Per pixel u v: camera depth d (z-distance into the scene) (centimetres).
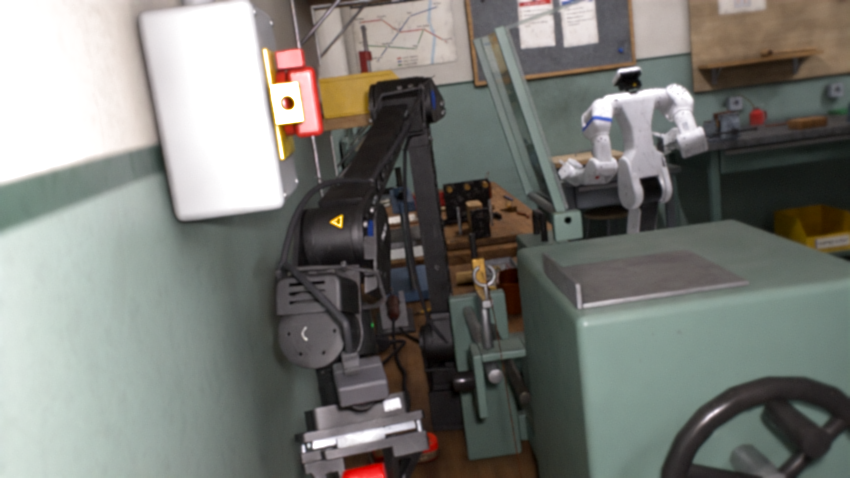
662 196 391.9
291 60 51.2
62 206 33.1
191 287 51.6
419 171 115.0
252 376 67.2
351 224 67.9
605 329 57.2
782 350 58.5
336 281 60.8
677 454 53.9
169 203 49.2
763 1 474.1
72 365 31.9
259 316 74.2
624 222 497.4
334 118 145.3
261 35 49.2
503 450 115.0
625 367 57.9
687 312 57.4
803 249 67.5
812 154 424.6
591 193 436.8
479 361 86.5
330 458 63.4
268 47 51.8
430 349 121.1
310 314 61.6
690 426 53.9
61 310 31.6
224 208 48.9
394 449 64.8
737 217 501.9
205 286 55.3
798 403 59.5
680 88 391.3
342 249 68.1
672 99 388.9
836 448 60.4
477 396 87.5
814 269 61.4
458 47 469.3
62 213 33.0
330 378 66.3
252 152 48.3
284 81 50.8
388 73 146.5
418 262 247.1
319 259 69.0
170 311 46.3
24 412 27.5
